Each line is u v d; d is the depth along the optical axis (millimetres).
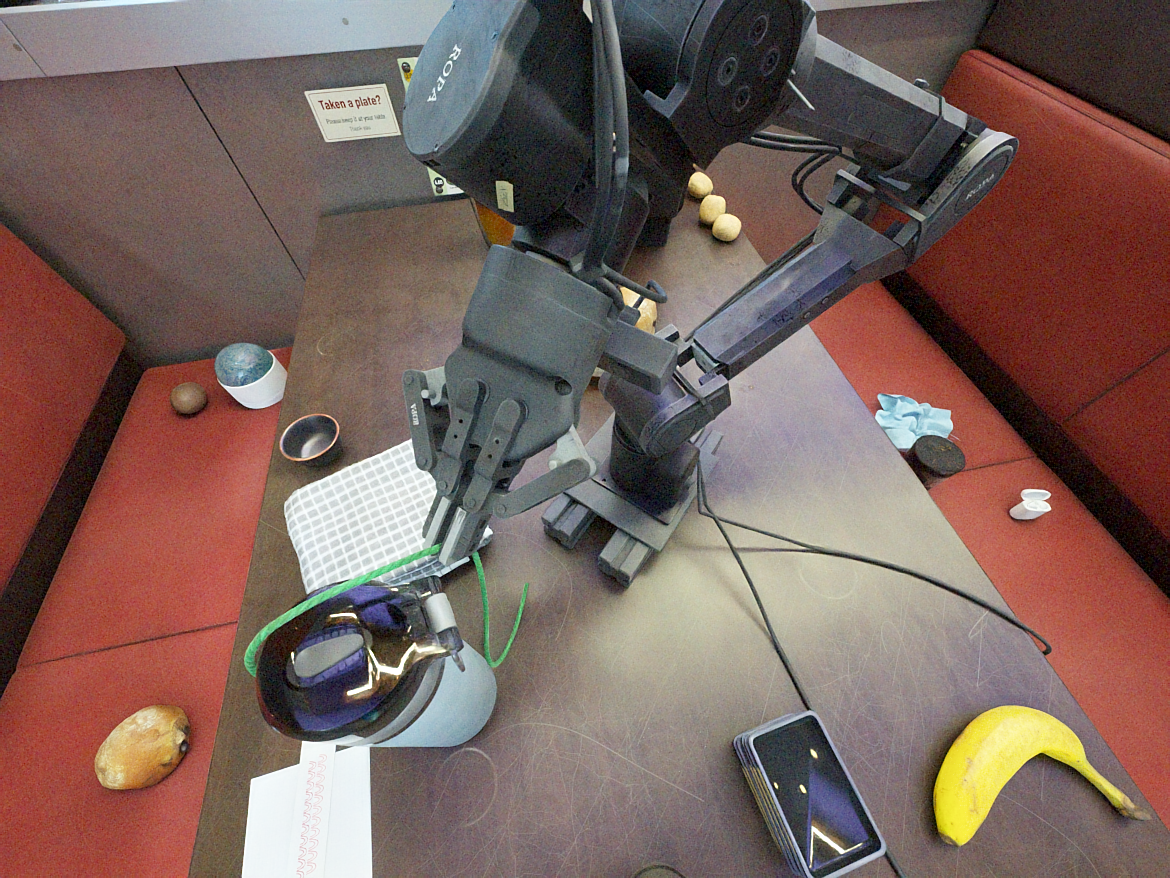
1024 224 833
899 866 363
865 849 331
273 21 676
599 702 433
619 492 498
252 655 231
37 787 630
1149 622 730
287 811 390
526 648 460
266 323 1089
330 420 577
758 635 464
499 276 213
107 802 620
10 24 626
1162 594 760
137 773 601
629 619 474
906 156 296
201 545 822
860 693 434
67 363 855
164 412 994
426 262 817
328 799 393
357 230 875
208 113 754
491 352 243
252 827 384
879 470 569
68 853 591
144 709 643
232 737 421
